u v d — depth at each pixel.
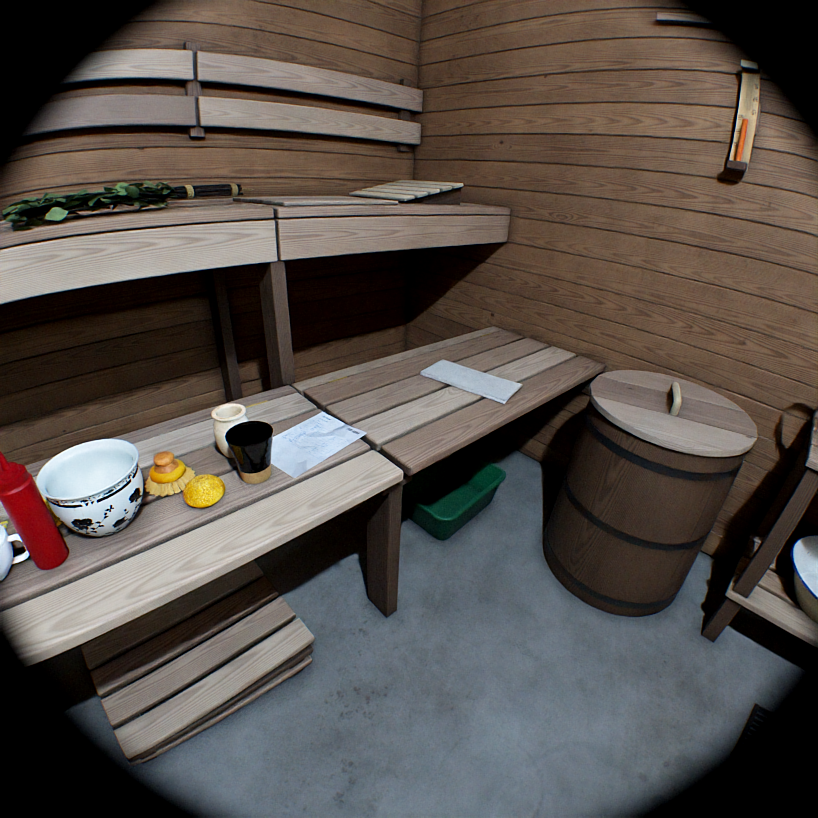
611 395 1.066
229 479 0.782
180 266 0.843
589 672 0.973
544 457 1.739
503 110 1.411
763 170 0.926
